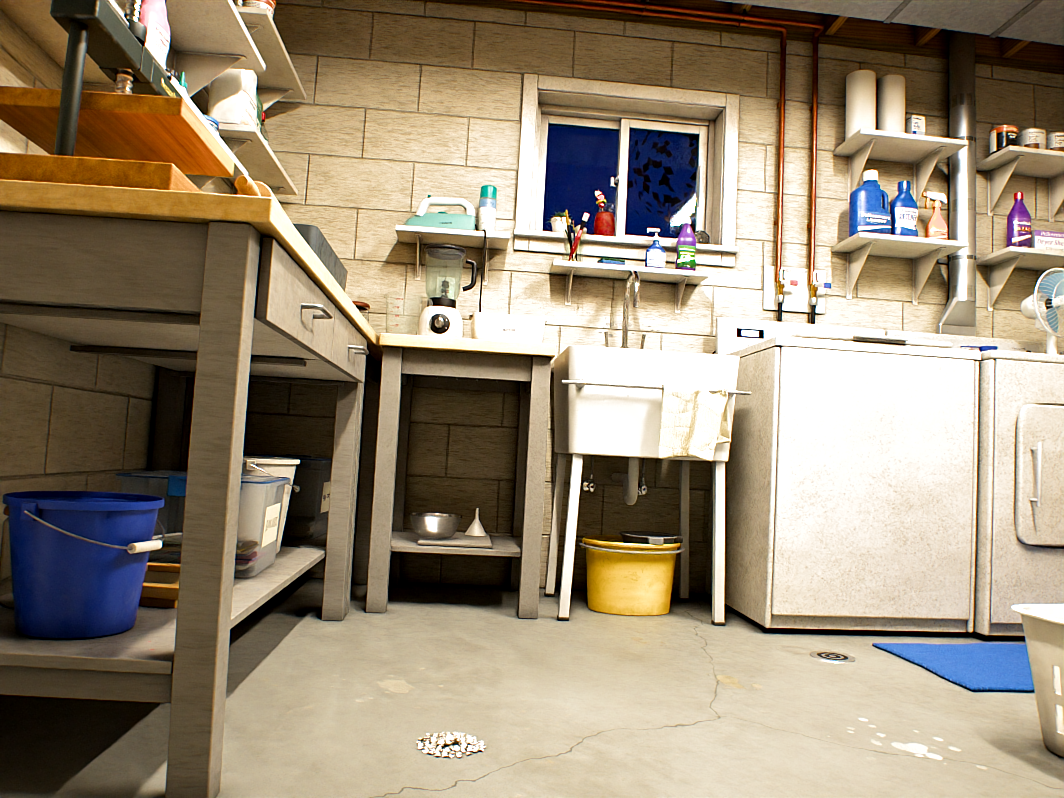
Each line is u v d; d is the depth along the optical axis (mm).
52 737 1281
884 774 1328
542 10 3193
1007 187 3333
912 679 1957
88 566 1158
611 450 2503
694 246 3068
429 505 3024
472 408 3064
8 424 1555
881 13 2761
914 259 3263
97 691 1088
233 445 1115
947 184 3308
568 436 2523
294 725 1422
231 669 1741
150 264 1134
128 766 1193
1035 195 3343
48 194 1100
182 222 1142
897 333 3142
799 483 2442
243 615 1443
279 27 3095
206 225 1145
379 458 2460
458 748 1346
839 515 2446
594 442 2498
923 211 3289
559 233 3097
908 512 2468
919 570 2458
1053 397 2496
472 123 3139
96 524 1159
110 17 1182
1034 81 3381
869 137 3067
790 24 3188
